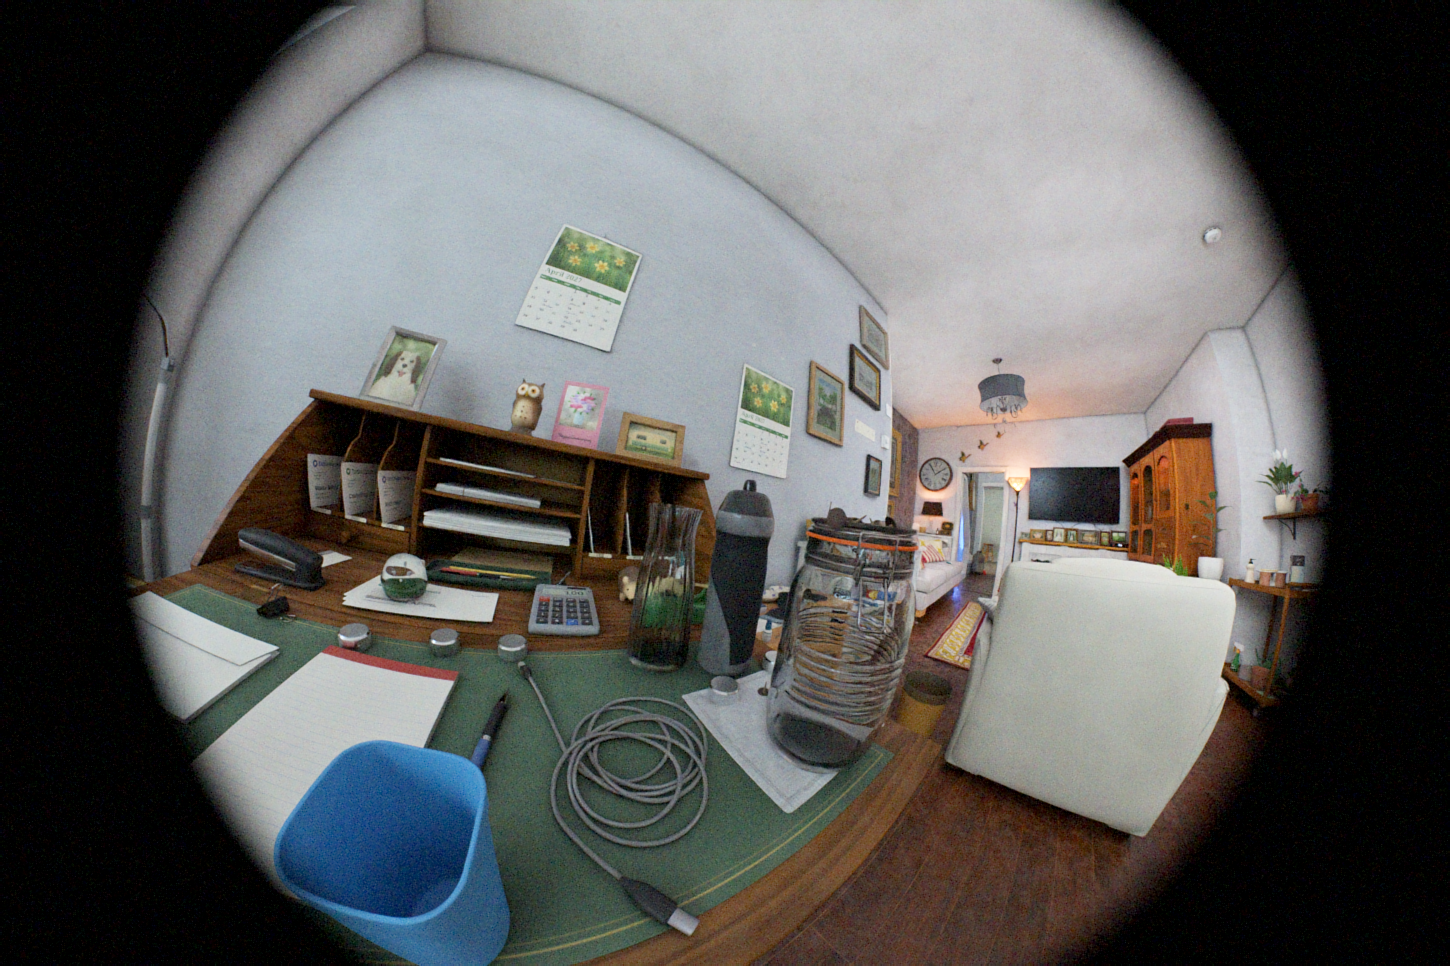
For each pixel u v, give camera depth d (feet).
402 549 1.065
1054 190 1.634
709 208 3.211
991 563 20.326
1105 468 5.837
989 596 9.489
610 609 1.395
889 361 6.017
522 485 2.048
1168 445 2.436
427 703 0.382
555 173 1.997
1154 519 3.027
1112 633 0.991
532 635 0.930
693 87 2.019
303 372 0.847
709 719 0.702
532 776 0.354
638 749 0.534
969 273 4.150
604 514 2.457
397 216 1.135
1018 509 9.294
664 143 2.735
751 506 1.033
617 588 1.737
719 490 3.293
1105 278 2.226
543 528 1.644
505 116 1.456
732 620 0.974
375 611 0.579
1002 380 5.914
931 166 2.432
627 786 0.411
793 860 0.260
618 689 0.769
